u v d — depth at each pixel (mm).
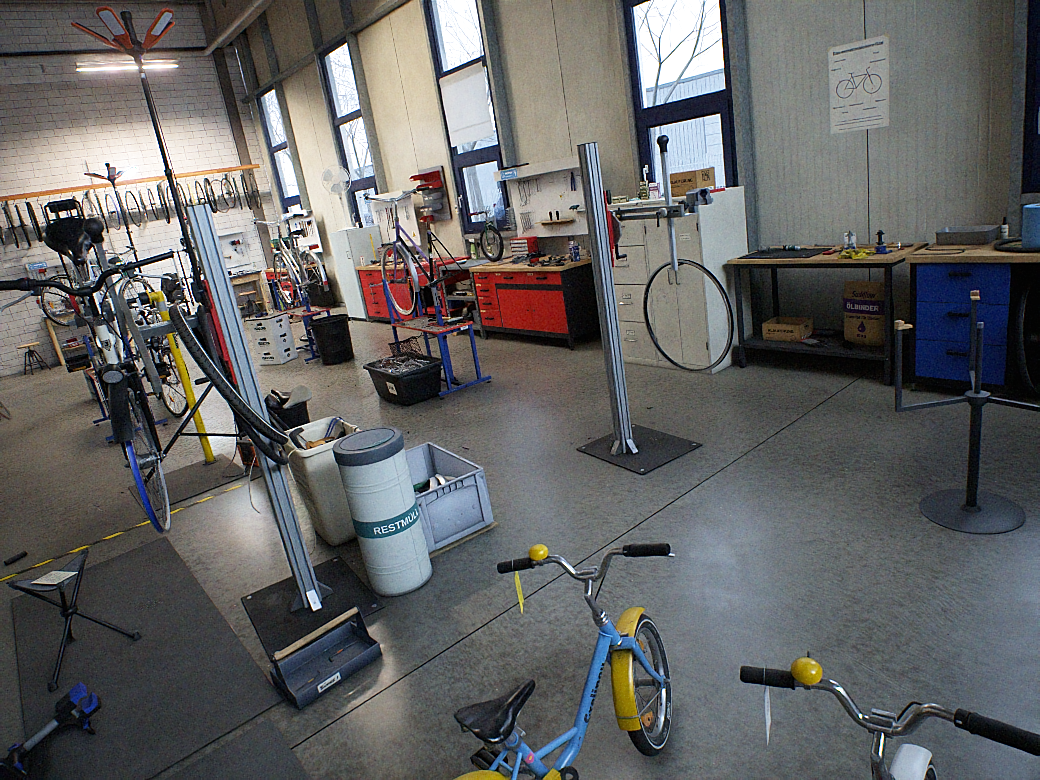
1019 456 3197
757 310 5672
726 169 5413
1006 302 3632
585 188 3573
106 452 5746
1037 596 2264
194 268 4721
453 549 3241
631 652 1810
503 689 2277
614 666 1801
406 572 2912
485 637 2561
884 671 2071
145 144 11859
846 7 4469
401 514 2852
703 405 4555
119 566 3596
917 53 4235
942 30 4089
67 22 10858
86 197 11059
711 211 4885
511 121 7380
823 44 4660
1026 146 3858
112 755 2231
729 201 5014
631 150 6077
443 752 2053
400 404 5720
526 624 2598
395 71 8788
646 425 4375
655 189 5199
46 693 2611
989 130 4068
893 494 3065
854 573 2564
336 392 6446
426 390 5690
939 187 4384
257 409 2678
